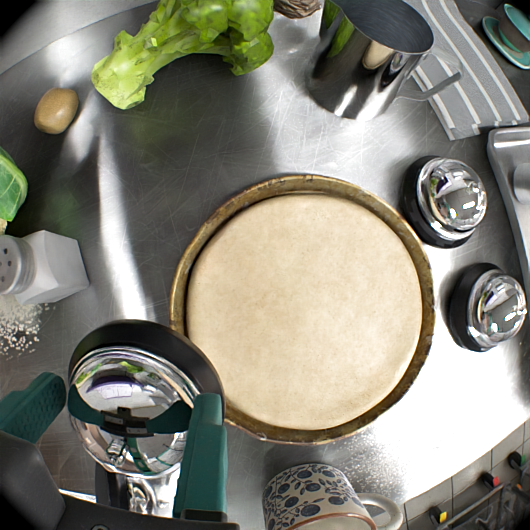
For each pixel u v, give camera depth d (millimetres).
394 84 218
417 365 259
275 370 247
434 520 1097
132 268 251
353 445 263
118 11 256
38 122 214
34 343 235
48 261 184
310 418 244
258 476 251
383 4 194
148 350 140
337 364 252
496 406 283
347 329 254
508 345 288
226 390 238
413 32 203
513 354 289
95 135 252
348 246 258
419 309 260
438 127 292
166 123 261
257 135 269
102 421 110
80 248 246
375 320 258
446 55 186
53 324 239
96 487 213
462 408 277
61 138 248
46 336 237
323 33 216
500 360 286
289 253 253
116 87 213
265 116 271
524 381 290
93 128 252
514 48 305
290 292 251
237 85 270
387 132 284
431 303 262
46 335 237
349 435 245
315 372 249
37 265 173
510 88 311
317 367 250
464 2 327
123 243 251
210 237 255
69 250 223
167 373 137
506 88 308
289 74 276
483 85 300
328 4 180
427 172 253
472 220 238
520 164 281
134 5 258
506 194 282
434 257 281
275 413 241
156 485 239
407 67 193
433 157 272
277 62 276
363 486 261
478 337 256
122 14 261
